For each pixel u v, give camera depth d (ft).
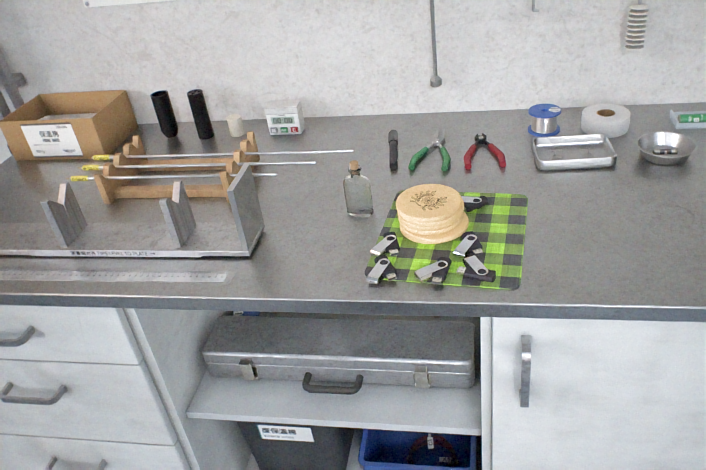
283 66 4.316
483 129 4.023
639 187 3.264
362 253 3.059
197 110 4.256
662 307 2.532
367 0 3.975
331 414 3.712
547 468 3.388
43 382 3.681
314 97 4.409
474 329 3.859
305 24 4.126
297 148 4.099
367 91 4.320
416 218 3.005
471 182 3.496
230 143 4.279
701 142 3.575
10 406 3.875
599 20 3.821
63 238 3.294
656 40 3.833
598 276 2.724
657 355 2.824
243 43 4.269
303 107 4.466
